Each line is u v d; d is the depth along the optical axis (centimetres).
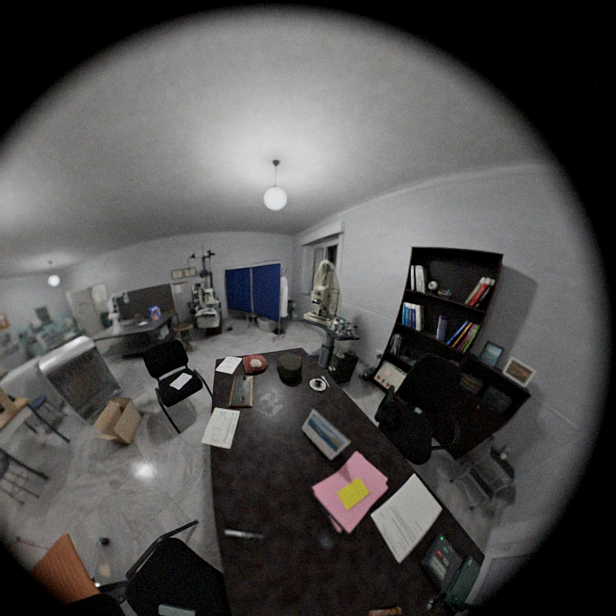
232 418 60.9
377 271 165.3
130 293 234.3
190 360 226.6
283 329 357.5
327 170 90.1
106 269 236.0
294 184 128.6
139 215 132.6
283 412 65.7
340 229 196.7
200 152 57.5
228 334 338.8
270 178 117.0
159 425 106.3
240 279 351.5
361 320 216.9
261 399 73.7
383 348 178.3
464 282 57.2
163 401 91.7
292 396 76.0
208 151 58.8
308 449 46.9
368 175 78.8
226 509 24.5
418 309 102.7
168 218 182.3
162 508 40.2
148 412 116.9
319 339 320.7
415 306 105.9
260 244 382.8
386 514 16.8
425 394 65.7
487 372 41.1
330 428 43.7
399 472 28.8
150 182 73.9
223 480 33.9
